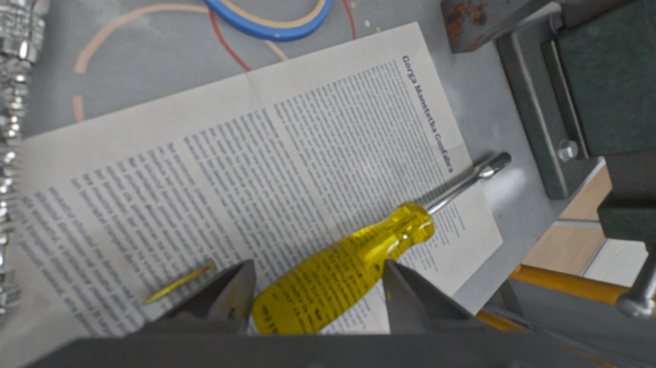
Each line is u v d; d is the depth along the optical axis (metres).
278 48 0.140
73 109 0.102
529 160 0.243
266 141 0.134
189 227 0.117
